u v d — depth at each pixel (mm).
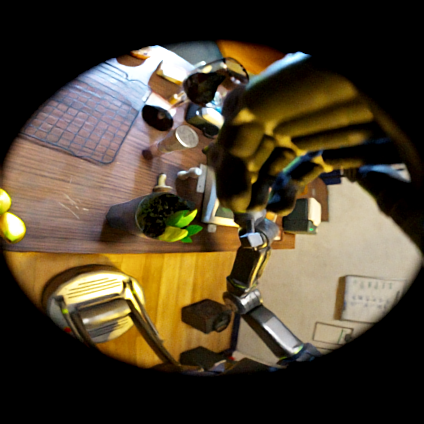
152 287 1331
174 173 444
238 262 424
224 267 1927
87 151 308
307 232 796
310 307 1535
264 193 93
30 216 245
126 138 362
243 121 52
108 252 326
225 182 61
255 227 349
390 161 65
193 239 474
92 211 312
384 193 69
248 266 411
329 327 1372
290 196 98
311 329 1465
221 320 1361
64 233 278
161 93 425
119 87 330
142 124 388
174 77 425
